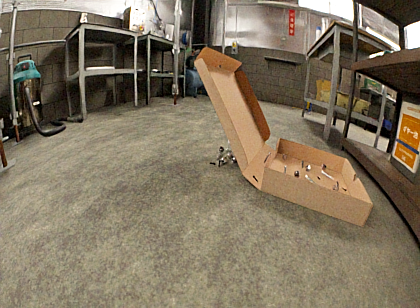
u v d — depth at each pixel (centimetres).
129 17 172.7
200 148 72.9
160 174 51.0
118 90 217.5
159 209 36.9
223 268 25.0
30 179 36.1
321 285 19.9
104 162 54.8
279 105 332.2
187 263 25.5
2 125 32.4
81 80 111.1
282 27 312.8
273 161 64.6
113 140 76.6
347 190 45.6
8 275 8.9
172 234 30.8
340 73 167.0
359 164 69.3
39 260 16.3
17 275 10.6
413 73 24.9
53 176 41.2
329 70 295.1
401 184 31.6
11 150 54.3
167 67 319.4
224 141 83.5
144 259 24.9
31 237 19.2
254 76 381.5
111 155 60.7
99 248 24.4
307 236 30.4
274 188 43.6
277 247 28.7
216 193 44.3
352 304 14.7
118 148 67.6
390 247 20.7
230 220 35.5
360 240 26.1
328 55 123.0
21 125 69.5
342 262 22.7
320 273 22.0
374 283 15.7
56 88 122.9
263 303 19.2
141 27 193.3
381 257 19.7
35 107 80.5
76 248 22.6
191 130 98.1
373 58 45.5
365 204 28.6
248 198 42.9
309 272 22.7
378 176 43.4
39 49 87.1
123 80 209.6
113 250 24.9
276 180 42.7
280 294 20.2
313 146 89.5
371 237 25.8
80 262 20.5
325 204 35.8
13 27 34.8
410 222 19.8
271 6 304.7
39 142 69.6
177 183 47.3
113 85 195.7
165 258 25.8
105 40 161.6
